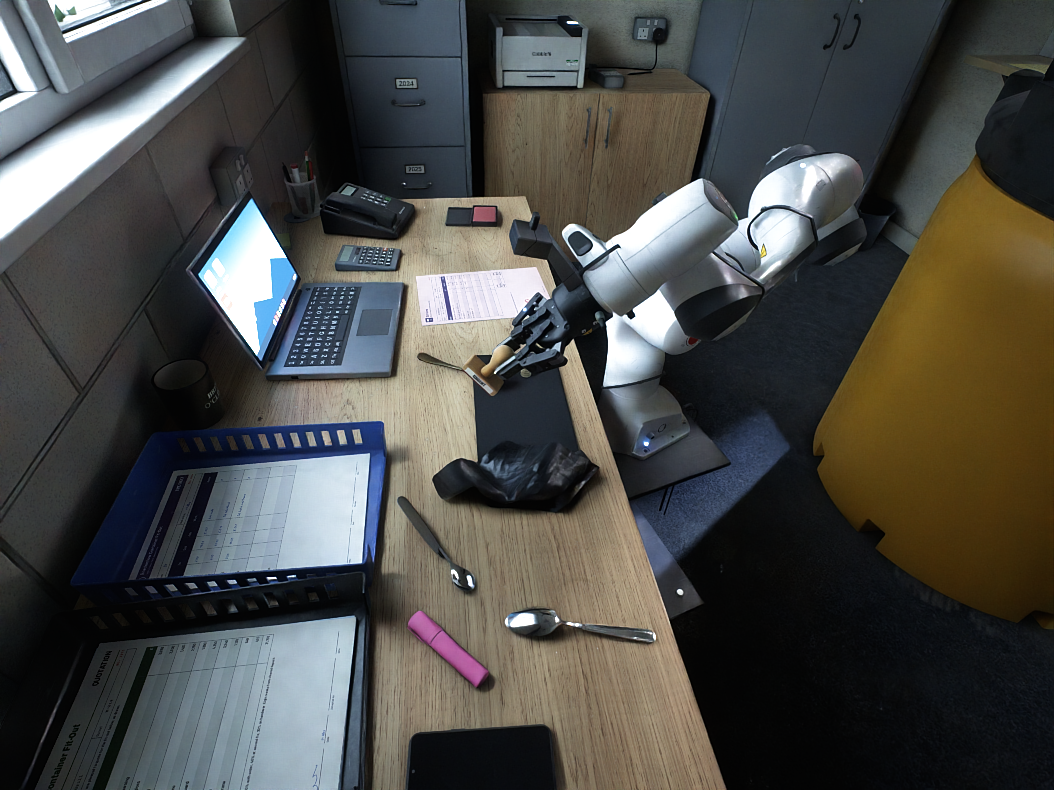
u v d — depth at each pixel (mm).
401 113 2164
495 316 1215
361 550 766
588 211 2712
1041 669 1416
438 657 668
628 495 1090
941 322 1351
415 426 958
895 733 1295
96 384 794
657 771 588
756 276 742
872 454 1608
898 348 1499
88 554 687
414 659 666
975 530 1413
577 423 976
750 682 1370
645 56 2720
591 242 675
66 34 946
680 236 632
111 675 632
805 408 2131
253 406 981
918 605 1537
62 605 698
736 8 2305
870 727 1303
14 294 656
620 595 736
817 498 1806
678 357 2346
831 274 2927
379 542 784
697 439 1211
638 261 654
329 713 610
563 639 690
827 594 1553
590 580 751
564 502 824
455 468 801
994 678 1396
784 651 1430
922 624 1496
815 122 2584
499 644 682
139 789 554
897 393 1501
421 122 2195
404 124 2192
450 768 574
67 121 913
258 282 1068
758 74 2410
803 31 2321
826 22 2311
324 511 812
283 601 686
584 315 695
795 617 1499
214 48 1359
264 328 1051
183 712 606
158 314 974
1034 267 1141
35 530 663
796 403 2151
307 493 835
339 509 816
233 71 1417
